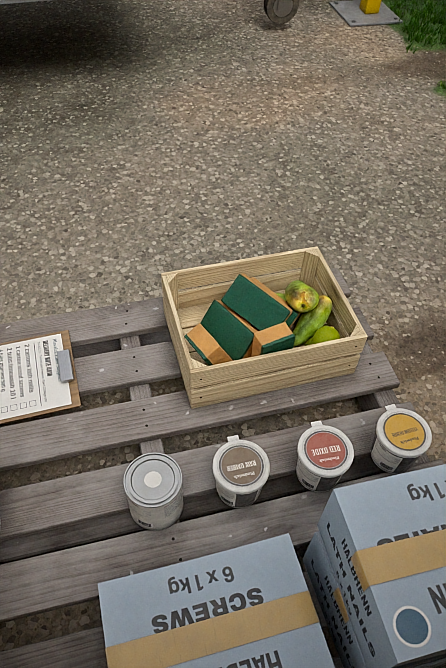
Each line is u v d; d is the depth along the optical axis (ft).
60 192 6.488
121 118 7.509
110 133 7.278
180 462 3.913
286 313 4.228
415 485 2.805
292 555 3.056
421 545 2.616
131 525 4.029
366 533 2.647
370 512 2.711
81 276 5.659
